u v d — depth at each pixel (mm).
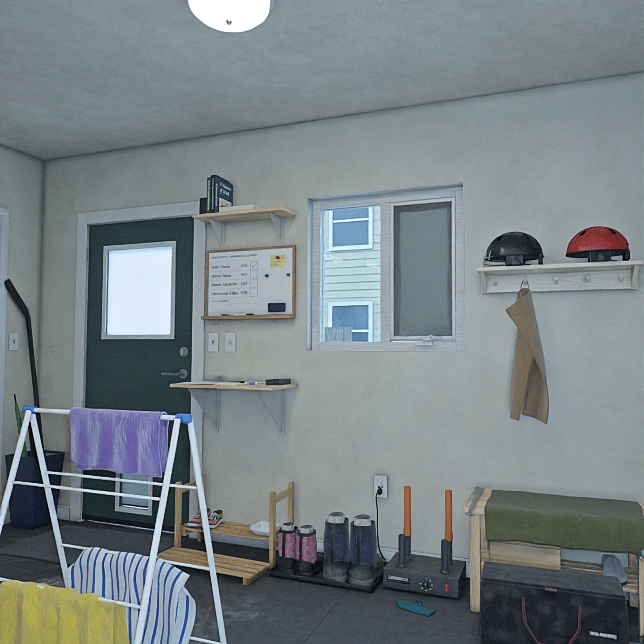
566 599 2185
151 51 2635
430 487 3078
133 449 1520
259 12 2183
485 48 2593
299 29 2447
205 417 3595
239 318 3460
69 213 4070
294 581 2912
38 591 1451
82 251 3994
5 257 3856
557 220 2915
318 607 2621
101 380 3902
